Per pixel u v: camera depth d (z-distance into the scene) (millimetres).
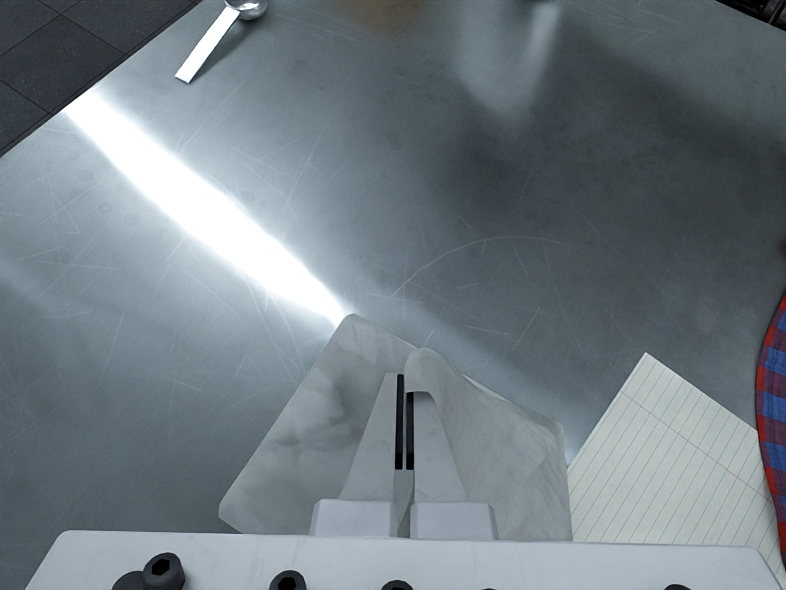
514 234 432
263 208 436
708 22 544
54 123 466
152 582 87
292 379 377
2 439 355
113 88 485
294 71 500
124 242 419
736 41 533
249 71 498
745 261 428
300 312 399
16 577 322
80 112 472
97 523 336
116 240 420
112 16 1788
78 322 391
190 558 96
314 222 432
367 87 494
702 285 418
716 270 424
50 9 1794
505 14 540
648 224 440
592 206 446
